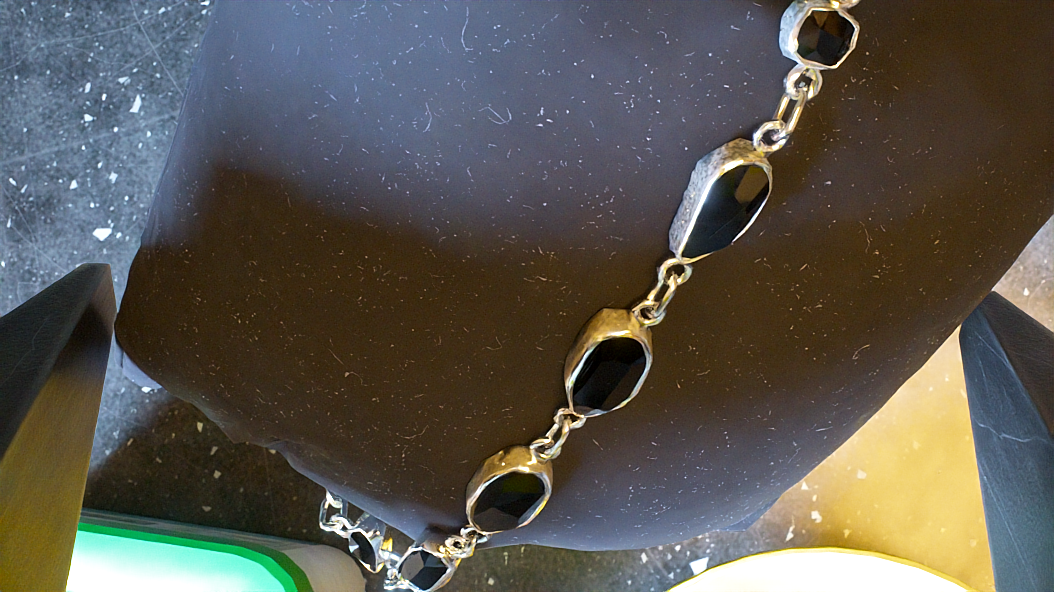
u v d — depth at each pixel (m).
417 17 0.122
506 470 0.142
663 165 0.124
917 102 0.128
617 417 0.141
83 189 0.476
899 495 0.450
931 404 0.451
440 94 0.123
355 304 0.136
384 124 0.126
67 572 0.154
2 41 0.481
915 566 0.382
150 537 0.355
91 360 0.160
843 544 0.451
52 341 0.150
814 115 0.124
